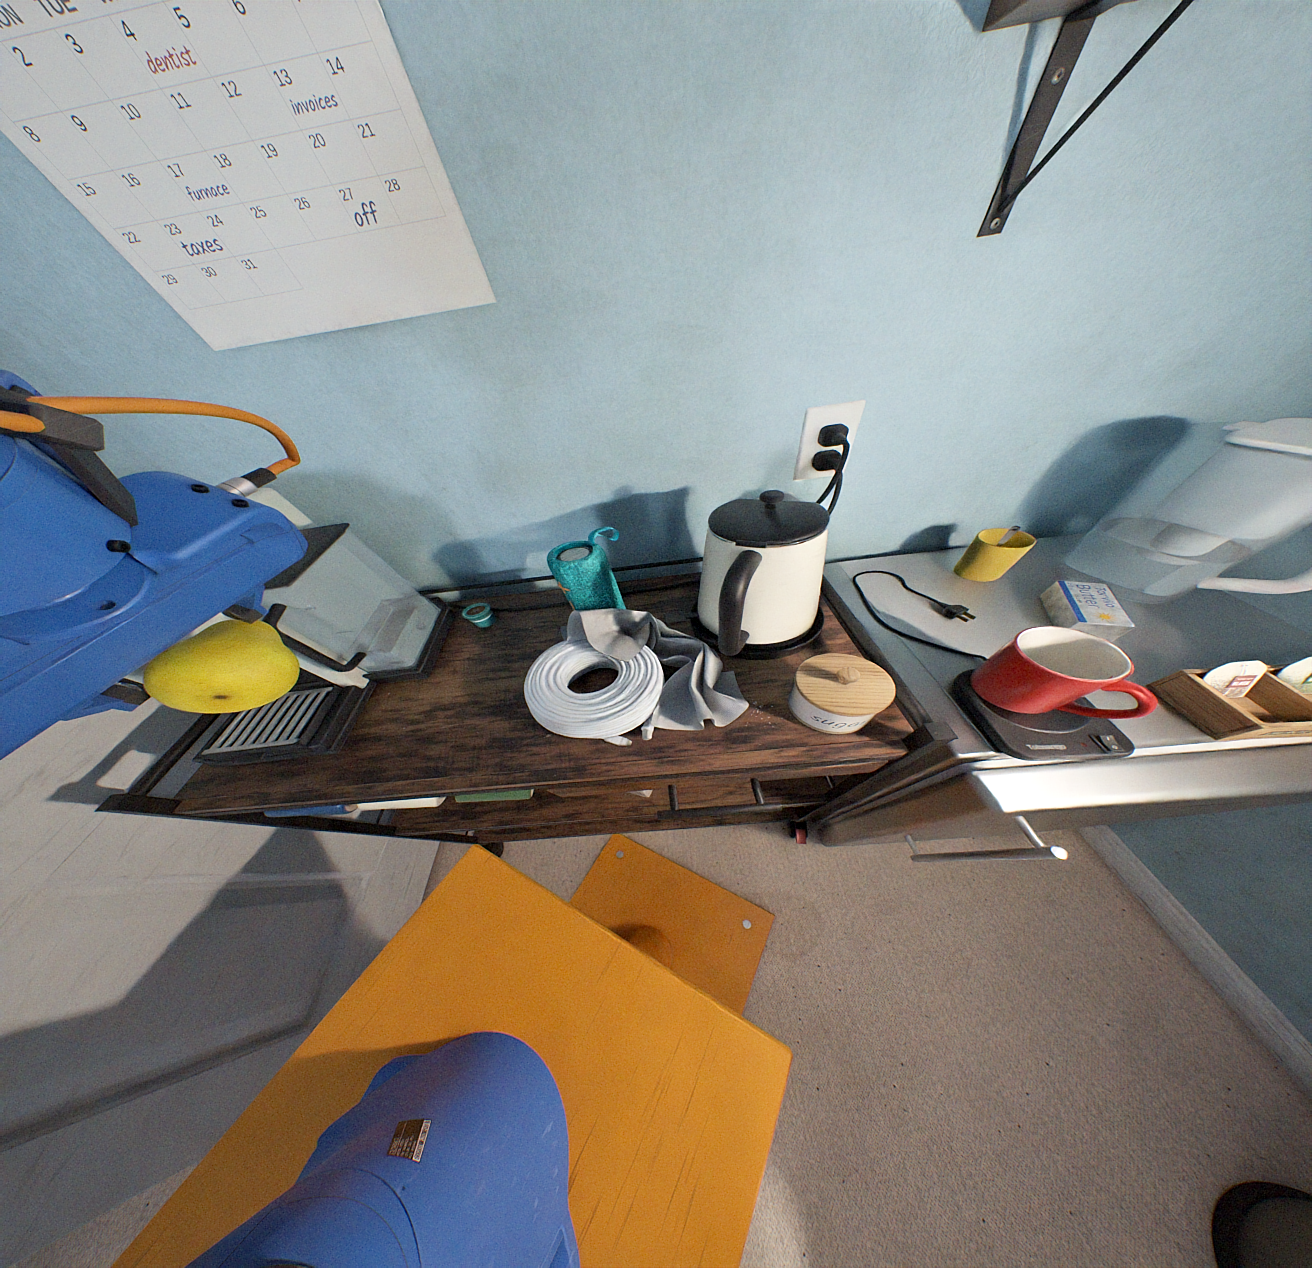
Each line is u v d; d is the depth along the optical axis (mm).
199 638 229
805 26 251
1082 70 271
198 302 346
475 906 367
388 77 256
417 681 547
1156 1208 577
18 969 426
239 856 638
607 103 272
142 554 166
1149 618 486
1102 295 384
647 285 358
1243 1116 625
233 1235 155
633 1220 233
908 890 897
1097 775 363
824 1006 776
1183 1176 593
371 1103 243
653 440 487
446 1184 193
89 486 127
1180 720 387
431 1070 267
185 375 398
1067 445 526
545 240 329
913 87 273
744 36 253
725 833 1038
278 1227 155
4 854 428
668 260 344
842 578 624
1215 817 689
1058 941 802
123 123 265
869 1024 750
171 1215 256
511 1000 314
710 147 291
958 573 589
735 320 384
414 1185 185
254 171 286
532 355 400
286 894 702
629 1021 297
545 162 293
